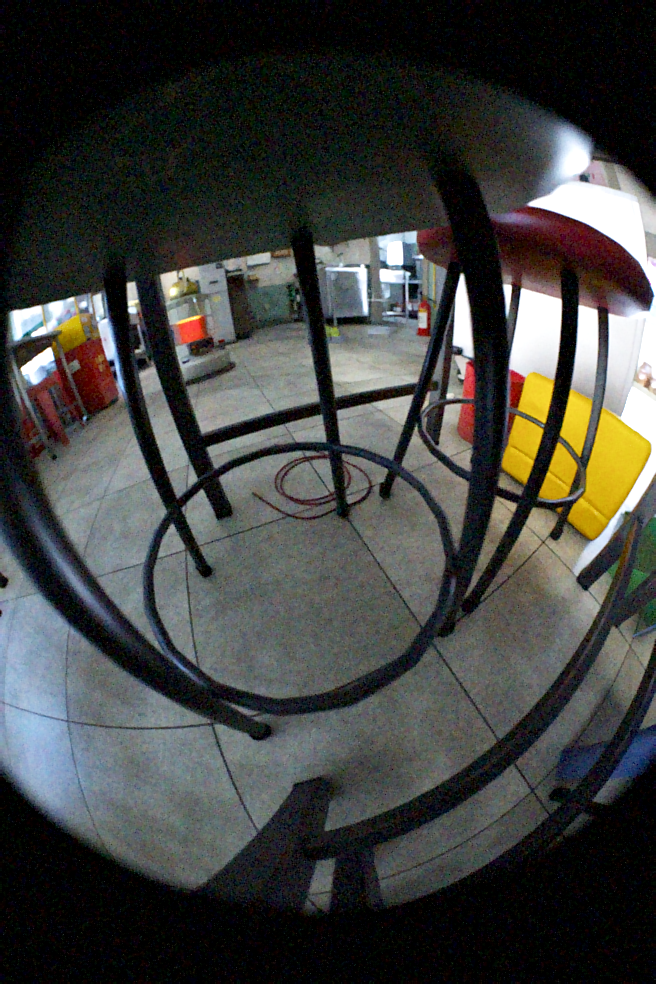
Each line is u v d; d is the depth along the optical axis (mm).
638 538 126
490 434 100
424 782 116
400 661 120
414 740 165
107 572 361
